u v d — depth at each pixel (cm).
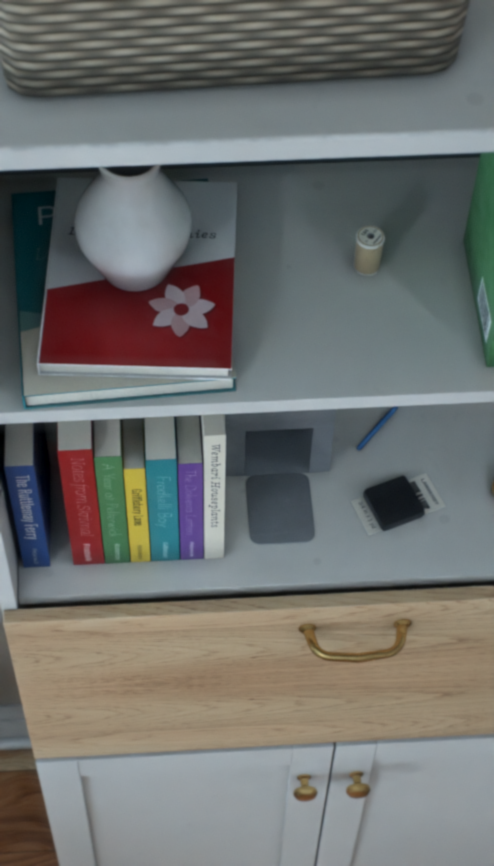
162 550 180.6
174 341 149.5
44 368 149.0
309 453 190.6
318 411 178.7
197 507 173.3
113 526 175.5
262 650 187.9
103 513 173.1
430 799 234.1
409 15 114.9
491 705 205.4
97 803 227.1
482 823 244.0
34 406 149.9
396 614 182.4
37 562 181.0
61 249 155.4
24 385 148.8
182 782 222.6
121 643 184.1
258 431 192.2
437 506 186.9
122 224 143.9
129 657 187.2
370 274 158.9
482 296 153.7
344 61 118.2
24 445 165.7
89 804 227.2
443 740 214.2
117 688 194.0
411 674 196.1
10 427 166.9
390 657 182.2
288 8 113.2
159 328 150.3
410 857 254.9
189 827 237.4
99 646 184.3
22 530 175.0
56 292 152.5
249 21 113.9
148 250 145.3
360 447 190.7
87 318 150.9
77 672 189.7
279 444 191.2
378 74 119.7
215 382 150.4
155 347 149.1
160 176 143.9
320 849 246.7
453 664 194.4
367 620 183.2
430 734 212.0
